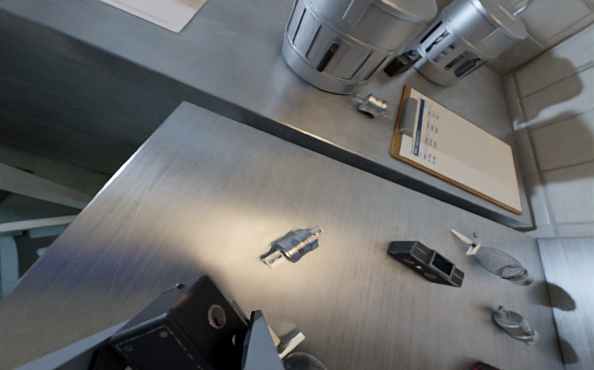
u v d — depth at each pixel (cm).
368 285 21.2
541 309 30.2
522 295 29.7
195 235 16.9
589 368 26.1
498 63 56.4
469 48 34.6
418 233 26.2
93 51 19.8
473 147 38.1
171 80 21.3
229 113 24.5
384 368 18.9
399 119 32.6
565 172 38.4
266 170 21.3
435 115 36.9
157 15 22.7
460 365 22.0
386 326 20.4
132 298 14.2
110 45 19.7
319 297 18.9
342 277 20.4
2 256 72.1
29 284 12.7
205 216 17.7
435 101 39.0
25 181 37.0
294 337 17.1
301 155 23.6
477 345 23.7
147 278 14.9
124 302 14.0
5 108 42.5
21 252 74.1
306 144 27.3
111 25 20.4
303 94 27.1
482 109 46.5
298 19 22.6
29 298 12.5
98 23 20.0
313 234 17.8
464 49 34.9
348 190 24.4
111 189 15.9
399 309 21.5
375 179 26.7
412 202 27.8
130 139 44.0
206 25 24.9
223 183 19.2
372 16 19.2
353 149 27.0
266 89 25.0
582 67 43.9
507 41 33.2
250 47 26.4
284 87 26.2
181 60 22.0
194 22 24.4
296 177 22.4
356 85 27.9
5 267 71.5
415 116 32.8
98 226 14.8
